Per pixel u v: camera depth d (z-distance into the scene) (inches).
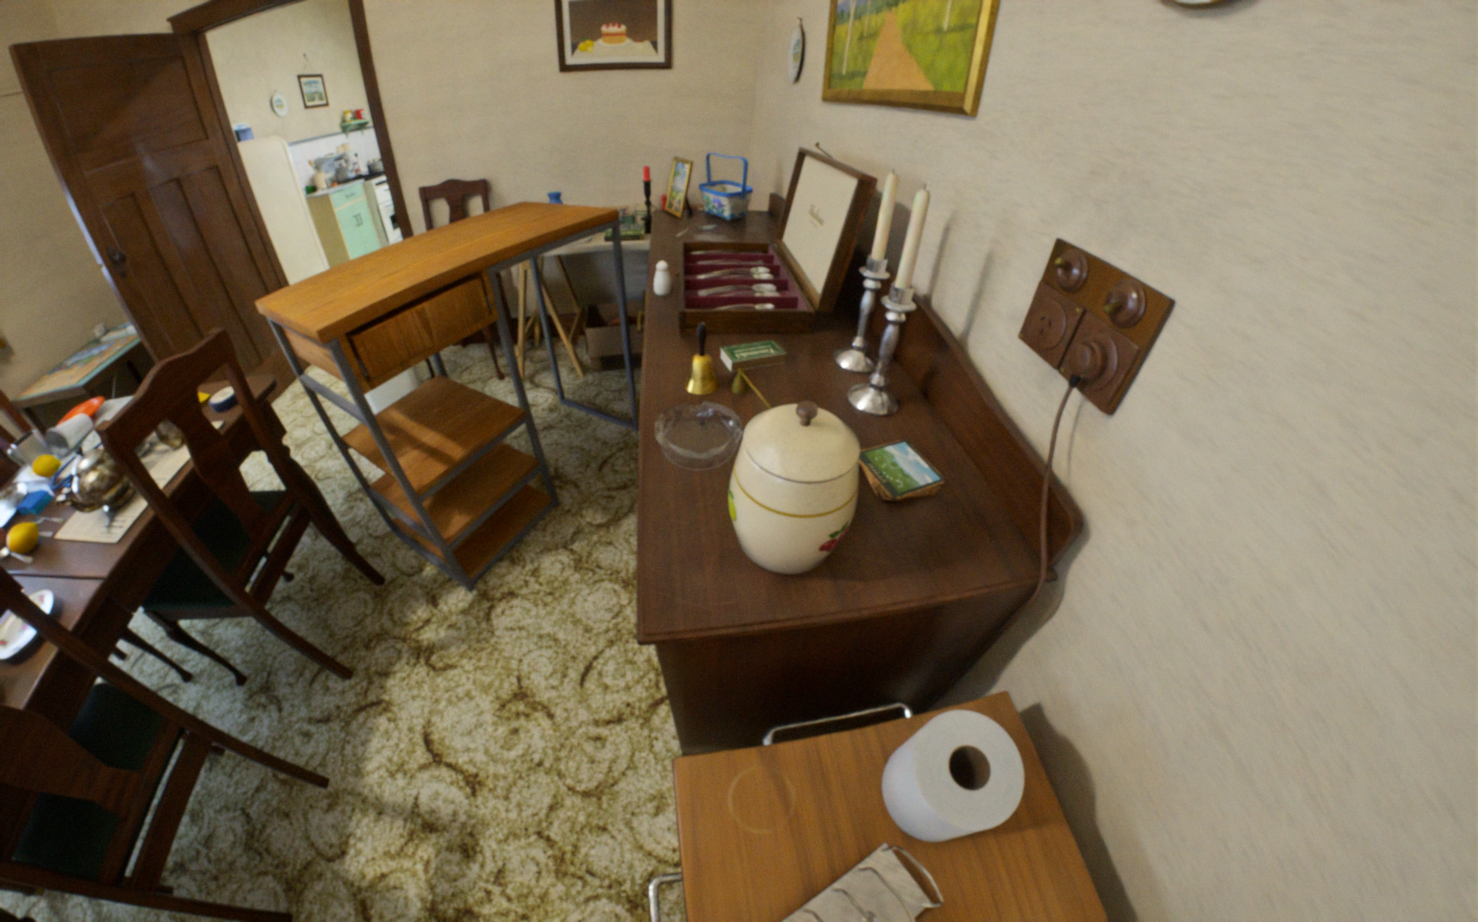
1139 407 15.82
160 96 43.71
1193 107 11.01
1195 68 10.42
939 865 14.19
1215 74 9.83
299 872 28.17
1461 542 5.26
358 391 34.81
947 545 20.61
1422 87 4.39
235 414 34.78
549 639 52.09
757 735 29.57
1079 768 18.36
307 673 43.66
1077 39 14.80
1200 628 13.09
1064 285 18.22
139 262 47.95
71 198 33.04
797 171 44.05
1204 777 11.97
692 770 16.92
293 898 26.26
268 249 80.34
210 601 31.00
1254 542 11.24
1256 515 11.19
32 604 12.16
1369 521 7.66
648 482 22.71
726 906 13.16
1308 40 6.66
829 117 45.11
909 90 28.35
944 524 21.60
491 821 36.25
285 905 25.55
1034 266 20.82
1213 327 12.28
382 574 55.96
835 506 16.20
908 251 22.53
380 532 61.34
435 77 67.60
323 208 120.90
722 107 82.46
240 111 88.38
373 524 62.32
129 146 40.84
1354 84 5.98
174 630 32.07
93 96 31.64
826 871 14.18
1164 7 10.58
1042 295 19.85
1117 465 17.13
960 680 29.55
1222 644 12.15
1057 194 18.42
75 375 44.46
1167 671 14.33
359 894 28.45
